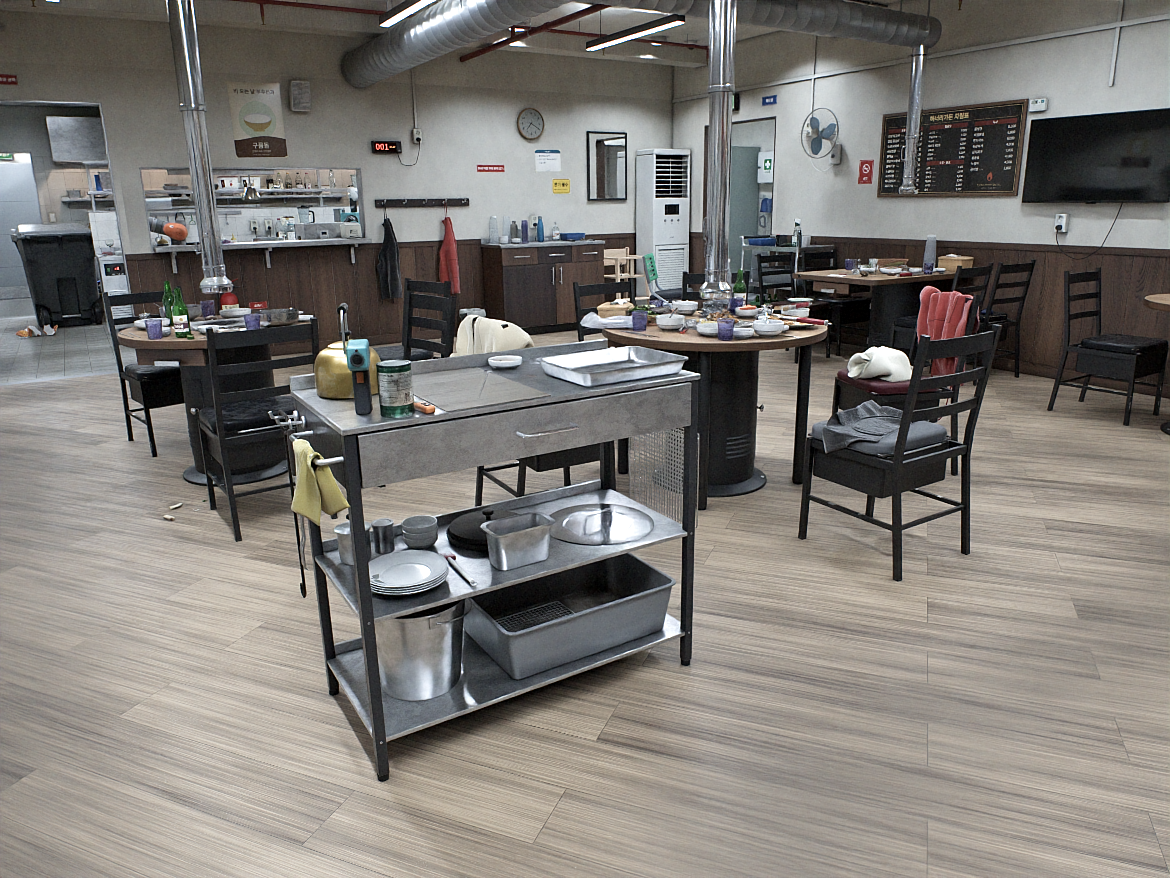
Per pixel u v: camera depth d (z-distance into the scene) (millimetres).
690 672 2268
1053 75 5519
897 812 1729
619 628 2176
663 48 7999
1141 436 4417
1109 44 5192
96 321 9534
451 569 1984
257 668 2318
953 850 1622
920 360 2570
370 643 1756
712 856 1623
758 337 3305
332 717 2090
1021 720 2026
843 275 5924
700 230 8879
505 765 1901
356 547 1689
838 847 1638
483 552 2079
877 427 2960
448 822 1725
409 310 4165
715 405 3555
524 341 2916
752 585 2777
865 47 6747
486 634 2125
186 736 2018
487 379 2041
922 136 6427
